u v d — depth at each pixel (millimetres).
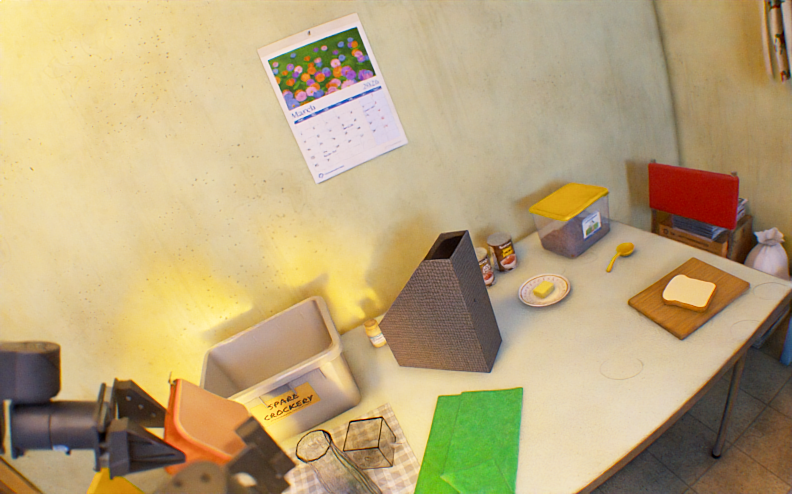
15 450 299
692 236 1368
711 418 1080
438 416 775
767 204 1229
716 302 695
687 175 1132
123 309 1008
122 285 991
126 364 1049
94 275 955
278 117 1021
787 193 1128
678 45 1312
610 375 691
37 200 849
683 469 982
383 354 1042
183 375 1120
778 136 1081
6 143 781
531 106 1255
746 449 923
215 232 1047
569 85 1282
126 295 1002
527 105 1249
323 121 1059
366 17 1016
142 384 1082
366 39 1031
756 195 1265
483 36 1136
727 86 1195
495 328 887
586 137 1364
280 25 952
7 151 787
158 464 373
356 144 1106
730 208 1006
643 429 556
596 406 643
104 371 1029
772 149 1124
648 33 1343
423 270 767
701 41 1207
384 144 1132
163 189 969
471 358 839
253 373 1034
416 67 1101
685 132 1489
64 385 992
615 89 1354
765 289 668
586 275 1007
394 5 1029
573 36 1235
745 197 1320
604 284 942
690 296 733
